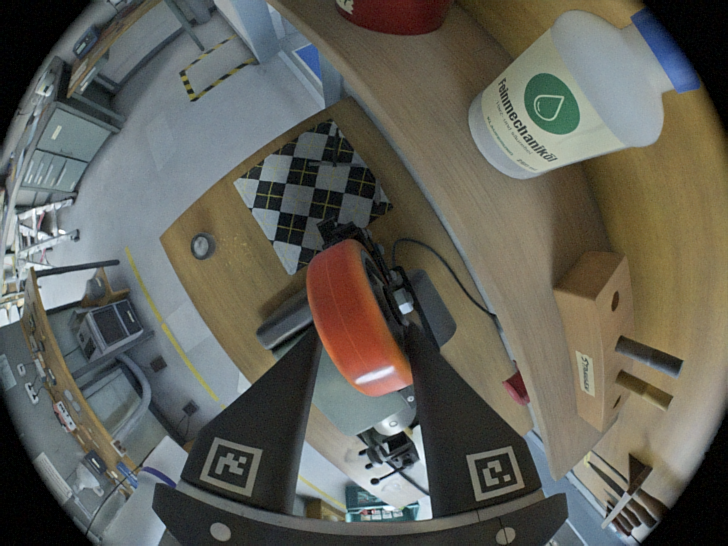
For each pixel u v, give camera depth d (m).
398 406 0.316
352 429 0.315
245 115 1.292
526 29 0.089
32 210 0.599
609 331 0.105
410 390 0.306
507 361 0.608
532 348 0.144
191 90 1.213
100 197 1.209
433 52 0.118
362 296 0.117
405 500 0.649
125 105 1.126
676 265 0.075
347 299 0.117
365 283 0.122
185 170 1.293
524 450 0.062
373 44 0.115
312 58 1.274
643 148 0.071
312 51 1.265
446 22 0.115
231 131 1.297
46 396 0.396
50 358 0.443
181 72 1.171
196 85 1.212
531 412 0.645
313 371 0.108
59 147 0.605
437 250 0.559
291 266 0.535
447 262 0.563
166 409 1.444
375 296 0.130
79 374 0.578
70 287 1.232
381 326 0.115
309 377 0.101
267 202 0.516
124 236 1.283
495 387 0.615
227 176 0.502
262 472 0.056
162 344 1.394
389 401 0.314
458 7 0.113
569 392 0.155
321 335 0.119
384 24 0.104
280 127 1.325
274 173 0.511
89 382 0.849
